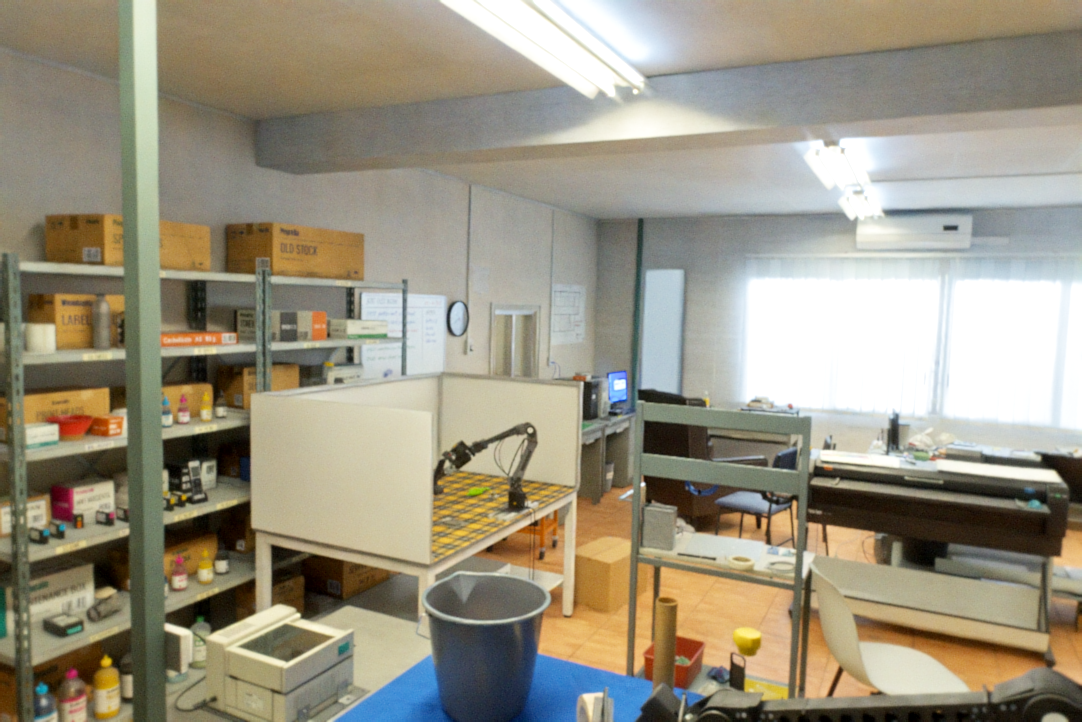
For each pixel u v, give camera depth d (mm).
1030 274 6532
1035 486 4051
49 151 3112
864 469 4412
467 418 4725
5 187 2973
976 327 6740
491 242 6305
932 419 6998
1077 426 6458
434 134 3550
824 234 7305
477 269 6135
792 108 2847
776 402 7525
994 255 6617
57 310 2864
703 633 4297
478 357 6234
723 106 2958
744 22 2471
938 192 5820
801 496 2841
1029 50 2510
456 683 1731
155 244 1582
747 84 2913
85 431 2914
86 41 2841
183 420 3299
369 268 4945
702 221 7814
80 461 3280
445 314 5733
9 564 3074
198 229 3281
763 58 2821
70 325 2908
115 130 3357
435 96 3474
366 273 4922
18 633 2682
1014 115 2607
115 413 3086
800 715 1034
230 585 3499
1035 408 6578
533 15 2236
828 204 6644
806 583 3173
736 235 7672
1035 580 4528
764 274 7504
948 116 2645
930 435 7014
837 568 4747
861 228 6961
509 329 6784
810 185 5659
